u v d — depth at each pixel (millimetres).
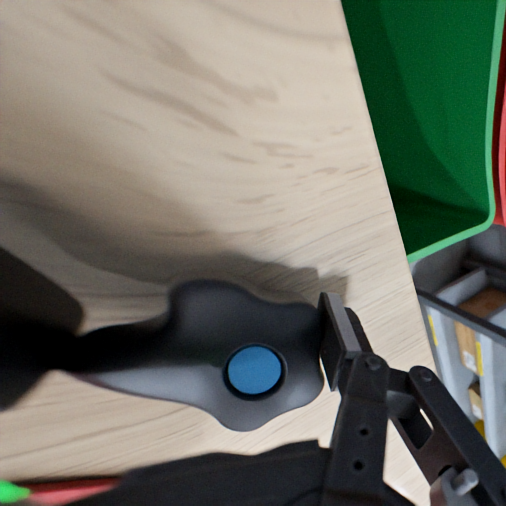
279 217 99
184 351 74
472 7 390
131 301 93
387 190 119
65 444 107
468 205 523
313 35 94
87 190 86
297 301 92
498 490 77
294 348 94
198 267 94
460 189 509
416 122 499
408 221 595
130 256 90
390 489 65
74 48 82
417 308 165
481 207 501
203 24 86
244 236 96
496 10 372
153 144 86
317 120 96
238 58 88
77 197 86
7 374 68
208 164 89
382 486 58
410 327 169
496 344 990
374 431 66
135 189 87
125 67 84
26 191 85
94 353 72
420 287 1211
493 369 1062
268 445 149
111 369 73
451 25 412
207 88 87
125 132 85
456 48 411
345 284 132
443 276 1256
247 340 82
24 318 74
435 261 1190
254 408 95
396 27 479
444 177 518
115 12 83
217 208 91
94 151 84
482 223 497
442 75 435
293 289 118
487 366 1027
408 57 474
